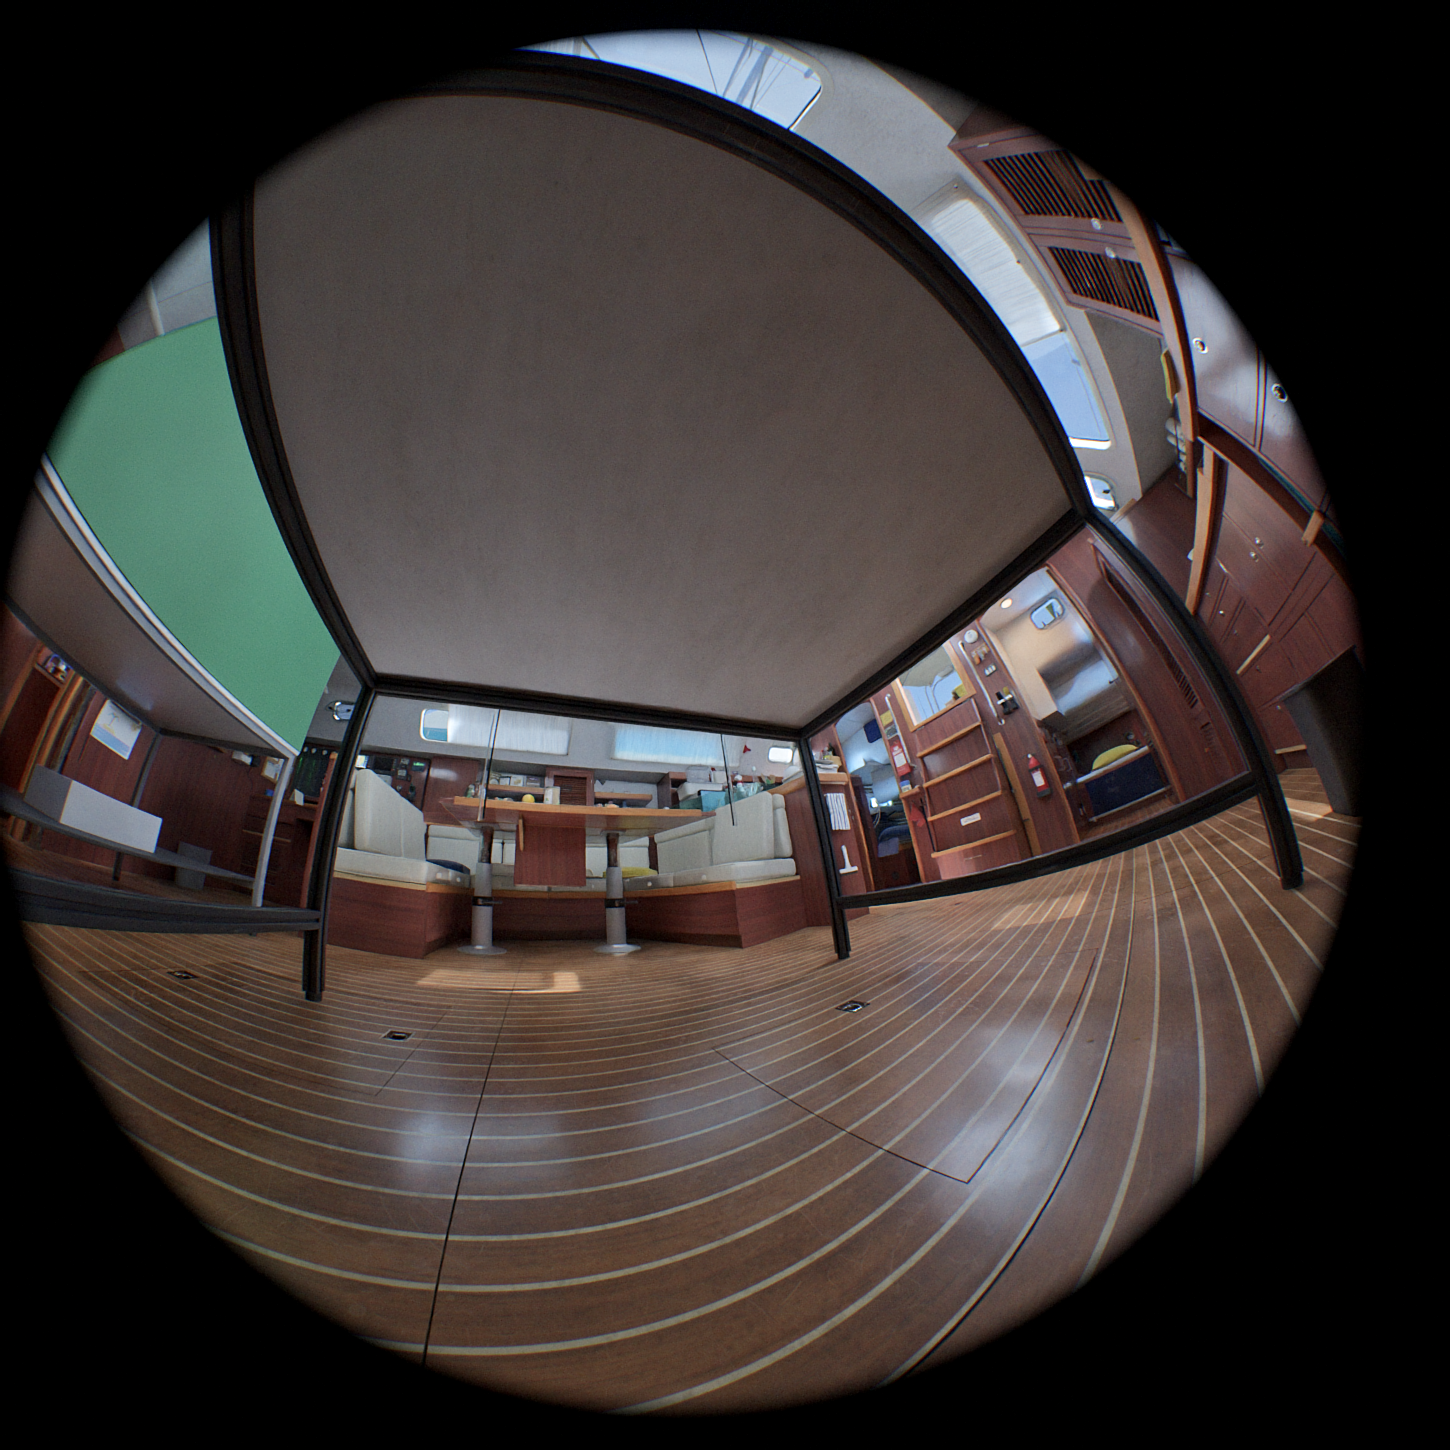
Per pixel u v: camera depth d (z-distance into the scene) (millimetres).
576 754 3211
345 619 587
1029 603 2088
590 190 108
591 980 1022
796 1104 276
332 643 1185
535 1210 115
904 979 616
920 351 262
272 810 836
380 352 209
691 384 343
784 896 1787
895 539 577
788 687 1068
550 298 220
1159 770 1009
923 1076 253
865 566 644
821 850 1151
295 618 887
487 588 623
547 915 2056
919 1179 107
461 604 646
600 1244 90
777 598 728
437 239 114
